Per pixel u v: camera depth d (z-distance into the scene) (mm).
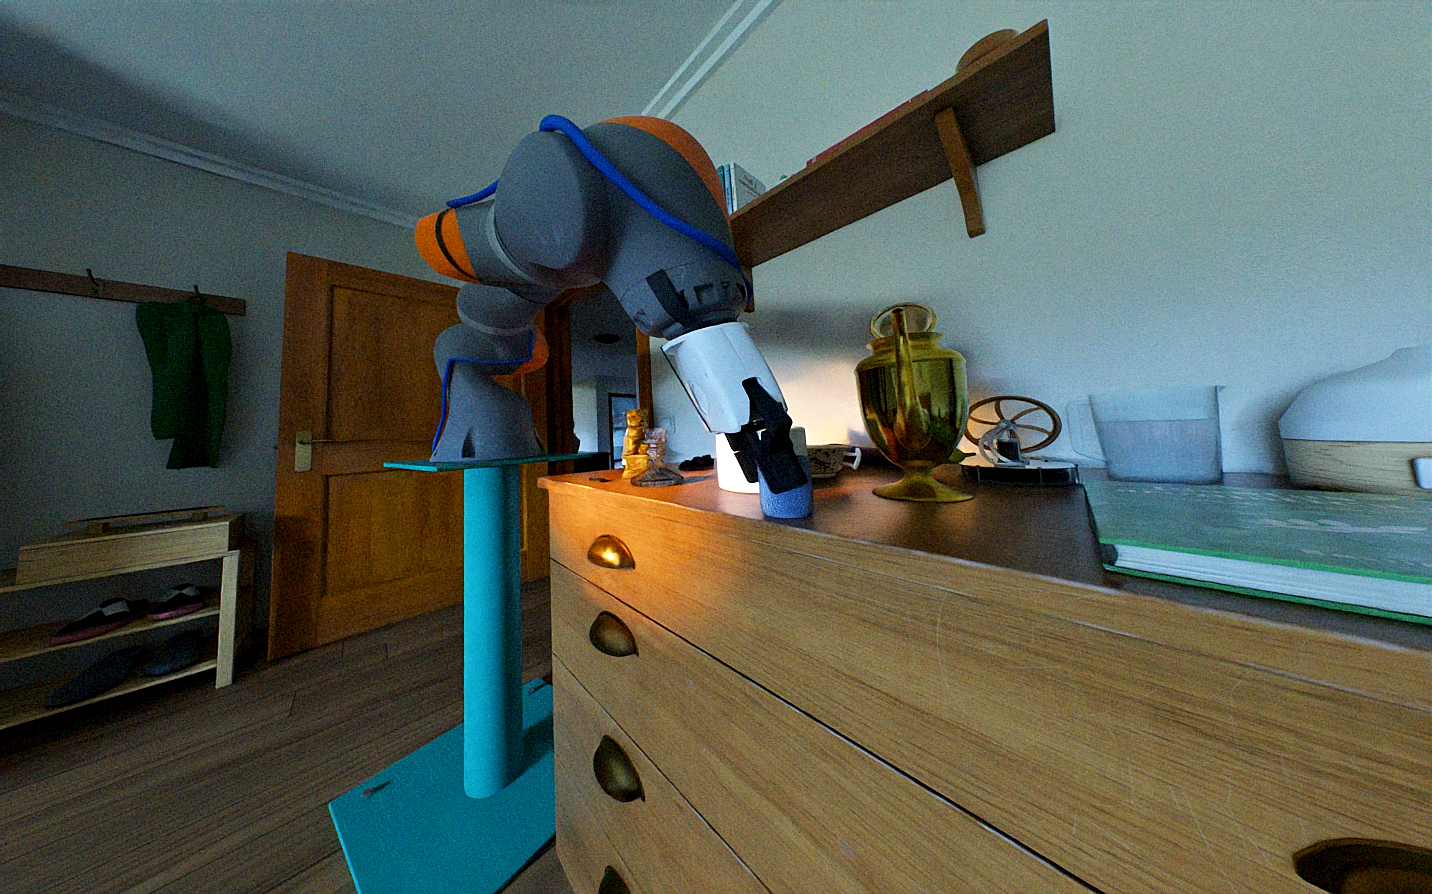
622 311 3358
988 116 516
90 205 1238
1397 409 264
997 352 594
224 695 1099
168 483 1285
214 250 1411
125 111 1212
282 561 1303
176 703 1072
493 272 449
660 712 384
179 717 1016
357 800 753
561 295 1935
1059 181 544
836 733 245
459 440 768
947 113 500
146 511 1250
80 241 1218
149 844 691
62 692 974
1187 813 140
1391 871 110
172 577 1271
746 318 987
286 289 1381
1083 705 161
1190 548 147
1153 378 476
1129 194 494
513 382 1913
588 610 509
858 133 587
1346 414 284
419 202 1726
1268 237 417
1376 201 373
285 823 721
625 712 434
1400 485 262
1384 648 107
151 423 1210
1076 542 203
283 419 1341
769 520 276
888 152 577
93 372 1209
